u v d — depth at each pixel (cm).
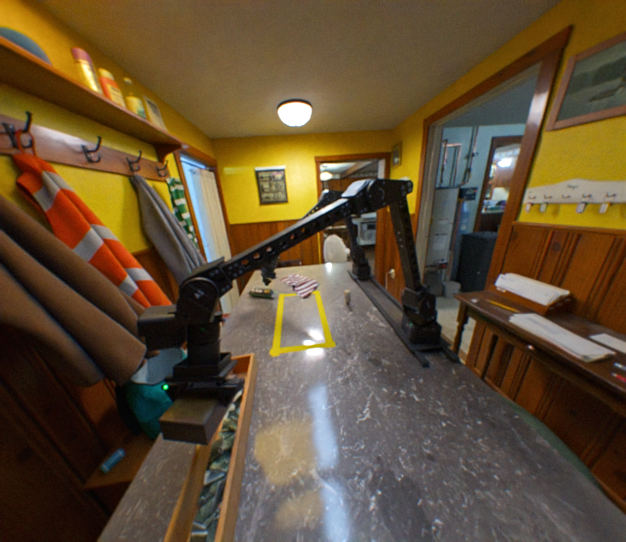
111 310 60.2
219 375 33.5
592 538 27.9
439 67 122.4
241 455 37.5
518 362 113.9
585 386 65.4
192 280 29.9
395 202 46.1
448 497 32.6
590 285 82.6
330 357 63.7
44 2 70.0
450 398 48.3
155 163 120.0
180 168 146.9
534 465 35.6
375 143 230.9
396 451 39.0
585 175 82.1
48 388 61.8
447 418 44.0
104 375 56.0
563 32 83.1
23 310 43.9
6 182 57.9
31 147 60.3
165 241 108.7
